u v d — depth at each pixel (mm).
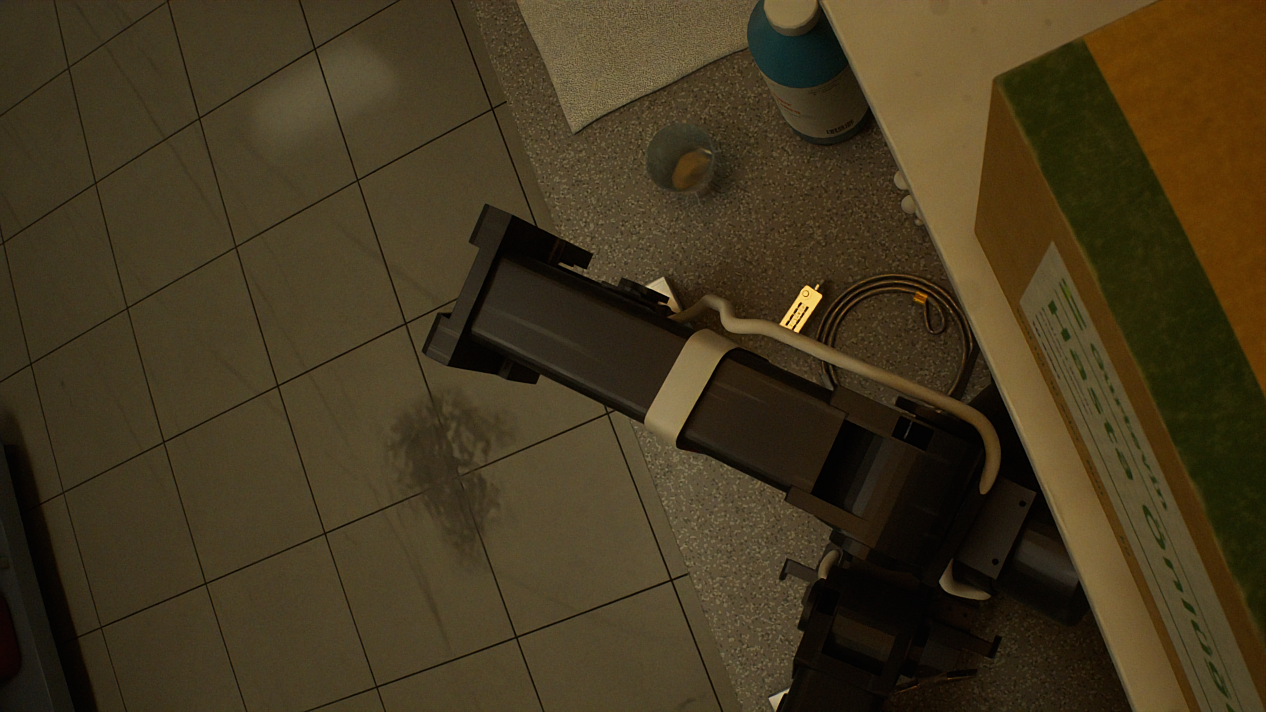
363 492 2090
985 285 438
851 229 944
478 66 2091
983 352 446
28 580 2175
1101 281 240
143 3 2373
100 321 2329
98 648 2264
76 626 2287
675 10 1006
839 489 466
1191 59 237
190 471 2220
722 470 961
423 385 2069
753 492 951
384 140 2141
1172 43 239
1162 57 239
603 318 510
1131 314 237
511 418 2009
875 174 942
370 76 2164
